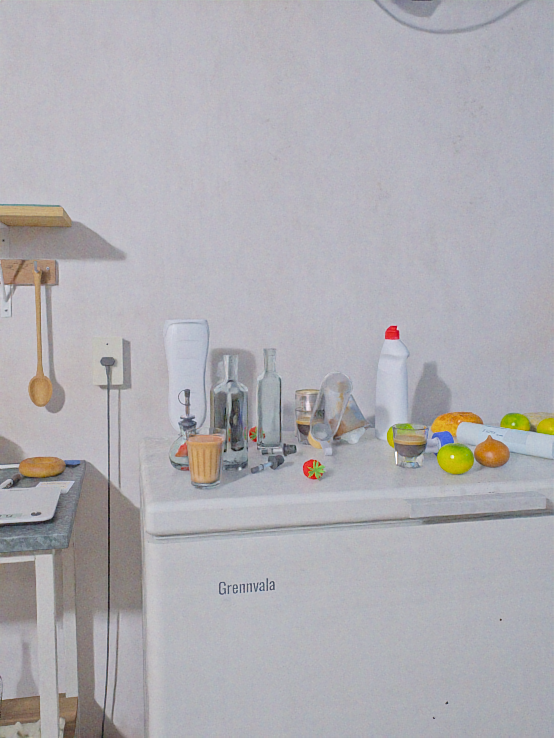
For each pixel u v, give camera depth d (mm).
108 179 1790
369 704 1306
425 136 1950
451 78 1951
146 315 1839
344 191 1917
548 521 1349
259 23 1832
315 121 1884
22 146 1742
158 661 1220
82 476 1679
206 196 1844
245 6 1821
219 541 1220
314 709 1284
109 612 1841
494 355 2051
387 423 1684
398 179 1945
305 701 1279
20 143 1741
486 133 1986
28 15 1719
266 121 1858
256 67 1840
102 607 1883
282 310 1911
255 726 1264
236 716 1255
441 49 1937
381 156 1930
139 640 1912
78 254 1791
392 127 1929
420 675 1322
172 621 1216
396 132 1932
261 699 1262
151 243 1826
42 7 1723
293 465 1455
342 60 1885
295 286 1913
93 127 1772
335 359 1954
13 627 1841
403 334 1988
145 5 1771
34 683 1864
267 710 1266
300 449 1606
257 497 1231
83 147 1771
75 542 1854
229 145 1844
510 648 1356
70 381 1815
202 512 1204
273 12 1837
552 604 1366
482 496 1294
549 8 1991
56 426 1818
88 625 1880
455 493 1298
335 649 1282
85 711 1899
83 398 1825
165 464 1465
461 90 1959
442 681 1333
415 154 1949
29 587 1840
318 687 1282
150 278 1833
